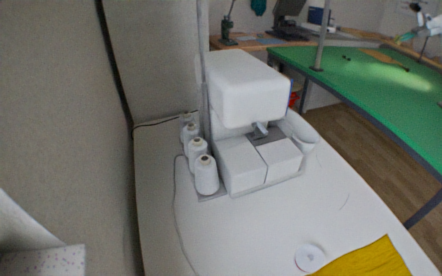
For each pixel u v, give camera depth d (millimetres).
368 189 481
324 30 811
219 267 368
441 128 543
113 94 636
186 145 557
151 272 358
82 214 251
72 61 317
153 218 462
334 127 1900
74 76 322
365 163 1489
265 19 1831
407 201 1133
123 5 515
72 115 295
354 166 1476
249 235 421
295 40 1560
